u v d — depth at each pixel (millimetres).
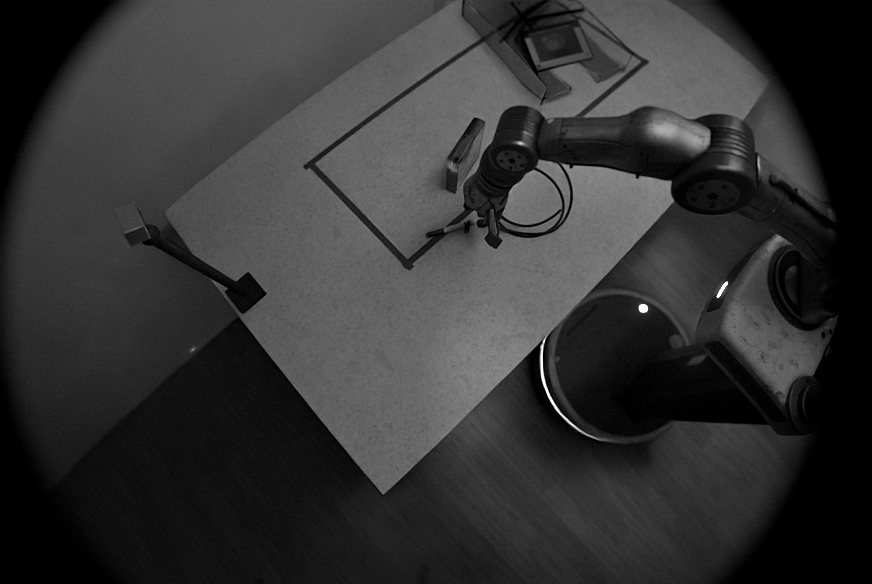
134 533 1305
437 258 719
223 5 625
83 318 927
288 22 746
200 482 1357
